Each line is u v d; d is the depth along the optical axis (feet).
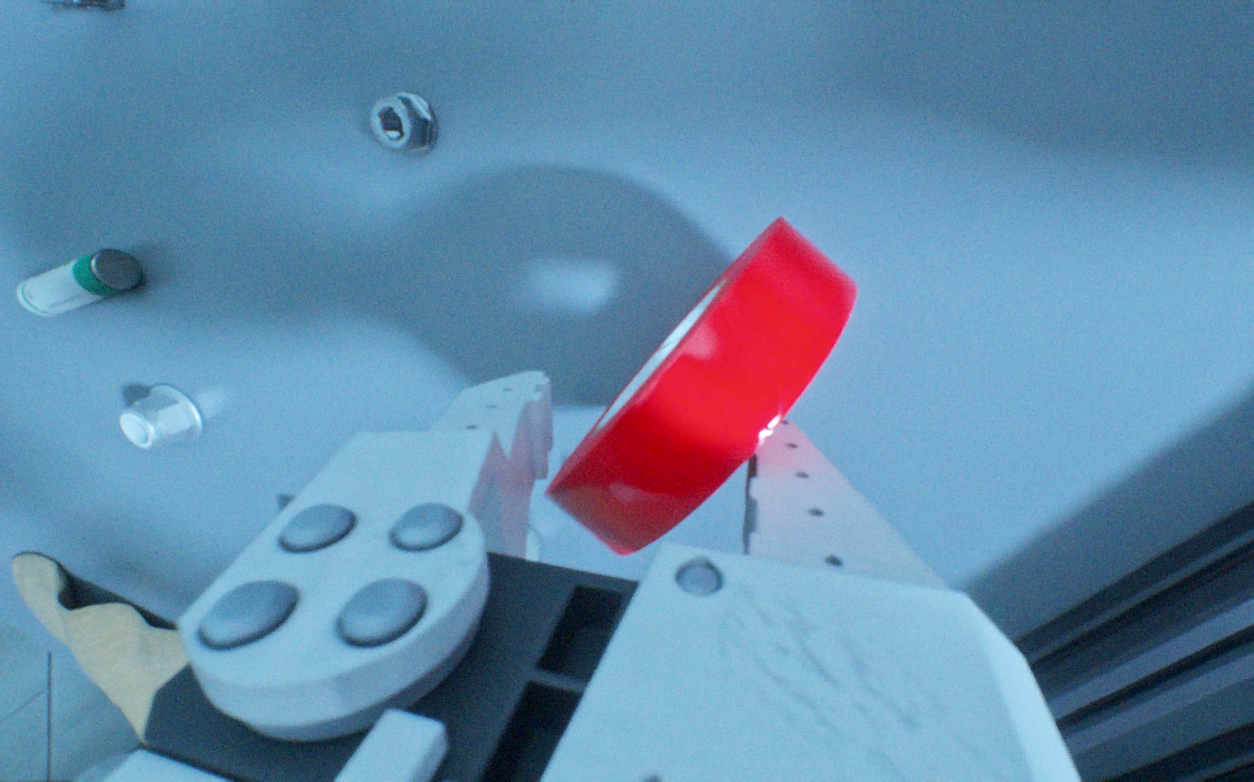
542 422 0.353
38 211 0.656
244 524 0.796
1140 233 0.367
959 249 0.401
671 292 0.475
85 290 0.621
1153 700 0.428
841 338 0.450
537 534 0.632
